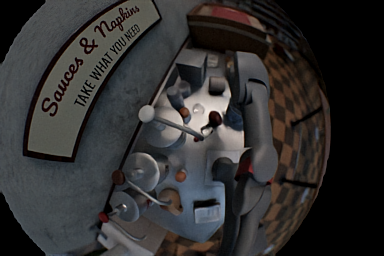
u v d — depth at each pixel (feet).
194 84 1.761
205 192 1.306
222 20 1.010
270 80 3.412
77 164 0.794
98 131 0.941
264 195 0.298
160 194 1.358
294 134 2.293
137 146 1.586
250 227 0.232
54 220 0.430
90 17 0.348
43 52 0.228
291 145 2.315
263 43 0.851
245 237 0.201
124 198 1.049
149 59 1.156
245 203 0.336
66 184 0.682
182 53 1.387
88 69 0.580
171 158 1.620
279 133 2.844
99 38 0.509
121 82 0.968
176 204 1.232
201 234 1.069
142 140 1.654
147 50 1.052
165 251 3.060
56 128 0.508
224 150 1.374
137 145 1.576
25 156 0.265
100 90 0.756
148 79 1.312
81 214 0.883
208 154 1.412
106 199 1.363
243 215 0.332
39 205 0.308
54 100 0.439
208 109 1.606
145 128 1.179
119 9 0.443
